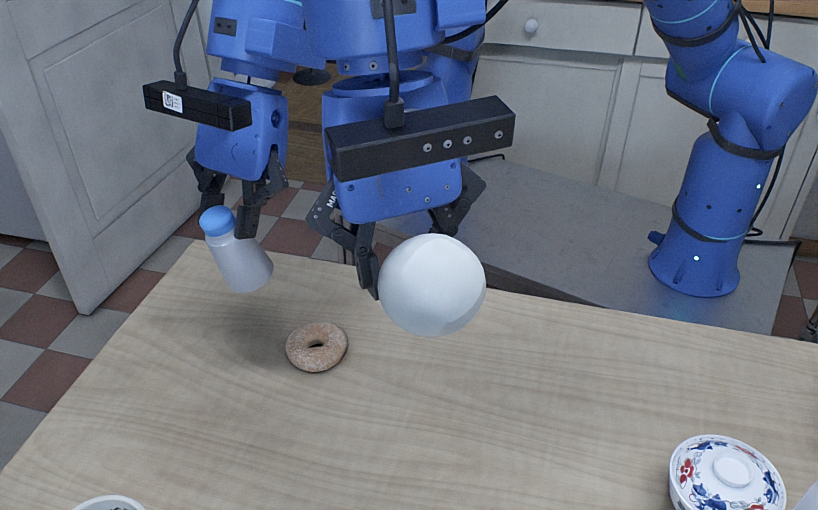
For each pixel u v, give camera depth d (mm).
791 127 1008
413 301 445
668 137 1777
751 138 1014
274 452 826
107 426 859
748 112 988
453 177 519
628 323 995
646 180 1869
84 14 1838
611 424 854
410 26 441
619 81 1713
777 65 965
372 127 429
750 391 893
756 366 927
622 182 1892
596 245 1318
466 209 545
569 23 1634
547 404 879
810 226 2253
